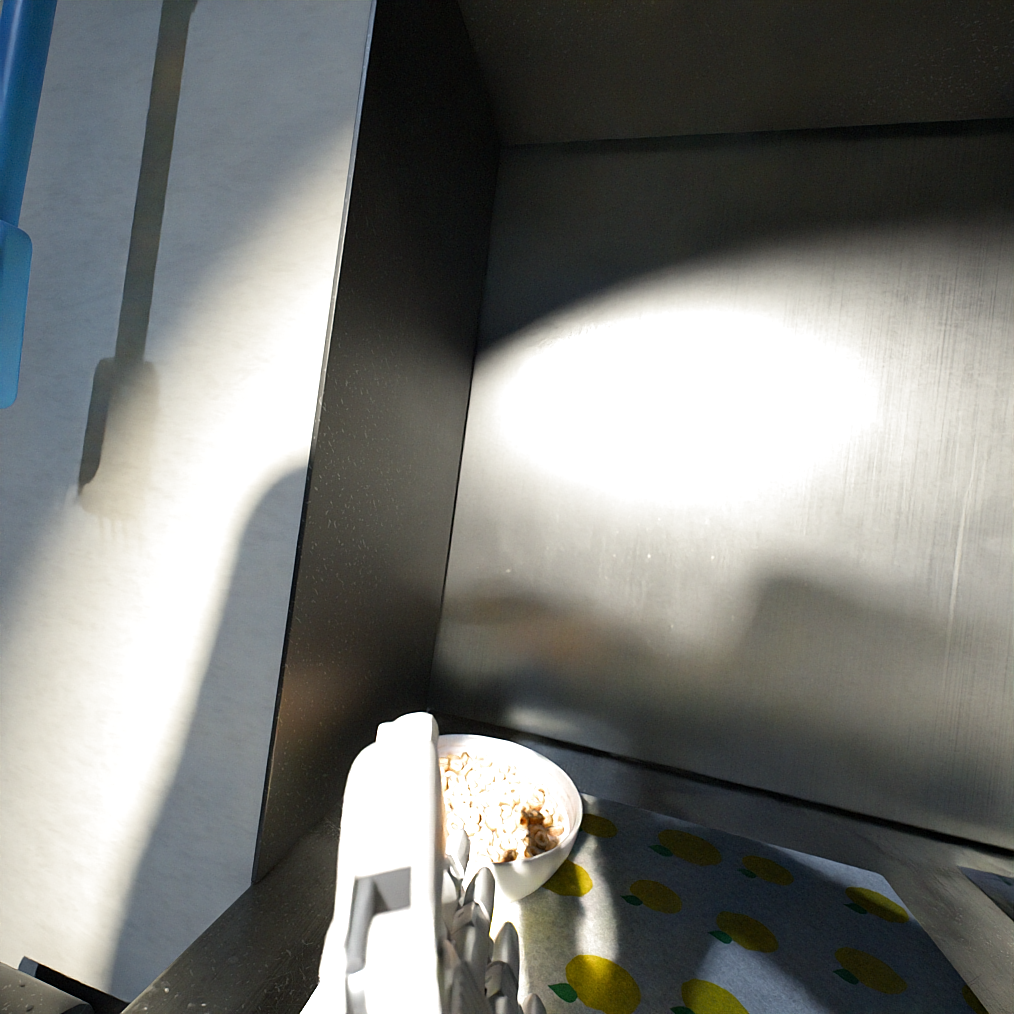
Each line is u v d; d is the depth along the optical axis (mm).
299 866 352
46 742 386
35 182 417
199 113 378
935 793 505
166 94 387
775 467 554
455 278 542
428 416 517
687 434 578
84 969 368
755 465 559
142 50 395
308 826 388
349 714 430
